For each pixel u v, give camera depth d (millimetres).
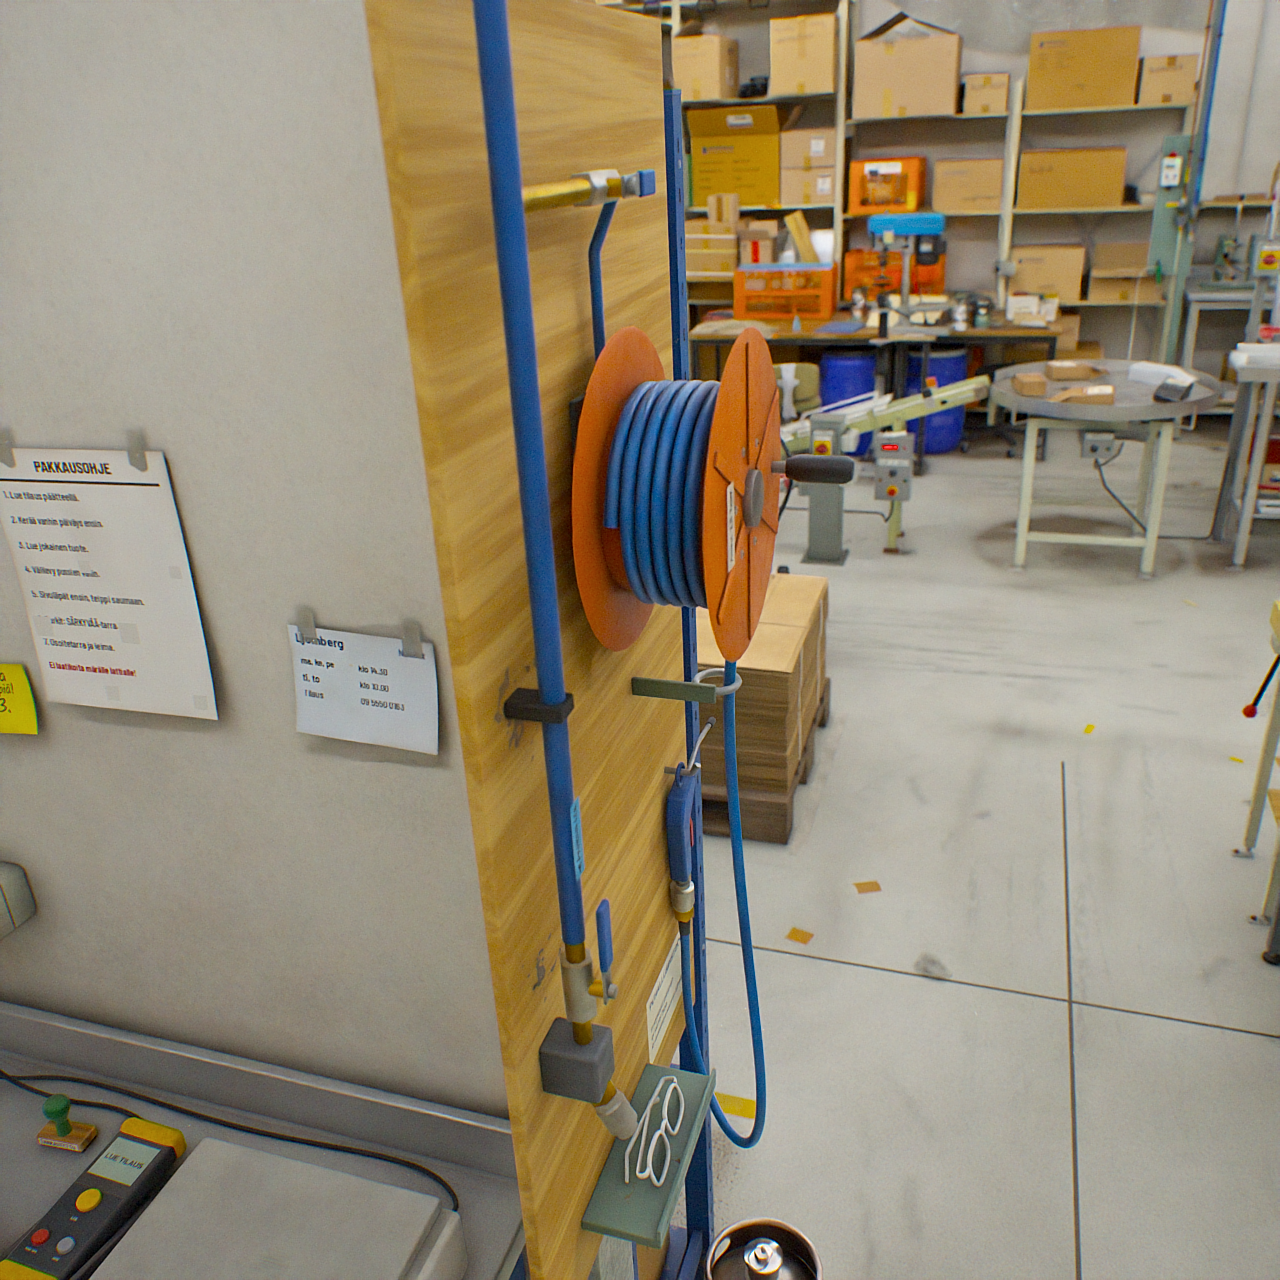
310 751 1085
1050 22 6731
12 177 923
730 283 7414
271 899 1191
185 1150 1266
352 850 1123
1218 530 5162
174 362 949
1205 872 2988
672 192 1225
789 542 5473
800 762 3324
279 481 966
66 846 1261
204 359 938
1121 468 6307
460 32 694
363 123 813
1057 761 3529
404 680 1006
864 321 6775
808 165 6957
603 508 906
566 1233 1095
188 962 1279
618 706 1107
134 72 852
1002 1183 2155
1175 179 6235
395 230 665
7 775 1242
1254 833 3007
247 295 901
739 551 924
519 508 840
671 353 1173
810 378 6317
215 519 1004
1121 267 6959
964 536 5429
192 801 1166
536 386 741
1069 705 3853
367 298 869
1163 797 3318
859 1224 2090
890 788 3435
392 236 842
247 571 1017
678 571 901
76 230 925
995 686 4006
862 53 6541
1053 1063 2418
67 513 1050
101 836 1235
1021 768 3502
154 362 955
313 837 1132
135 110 864
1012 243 7285
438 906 1117
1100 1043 2463
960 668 4149
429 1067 1223
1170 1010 2542
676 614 1279
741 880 1205
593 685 1032
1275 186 6509
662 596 950
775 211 7656
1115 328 7302
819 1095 2371
